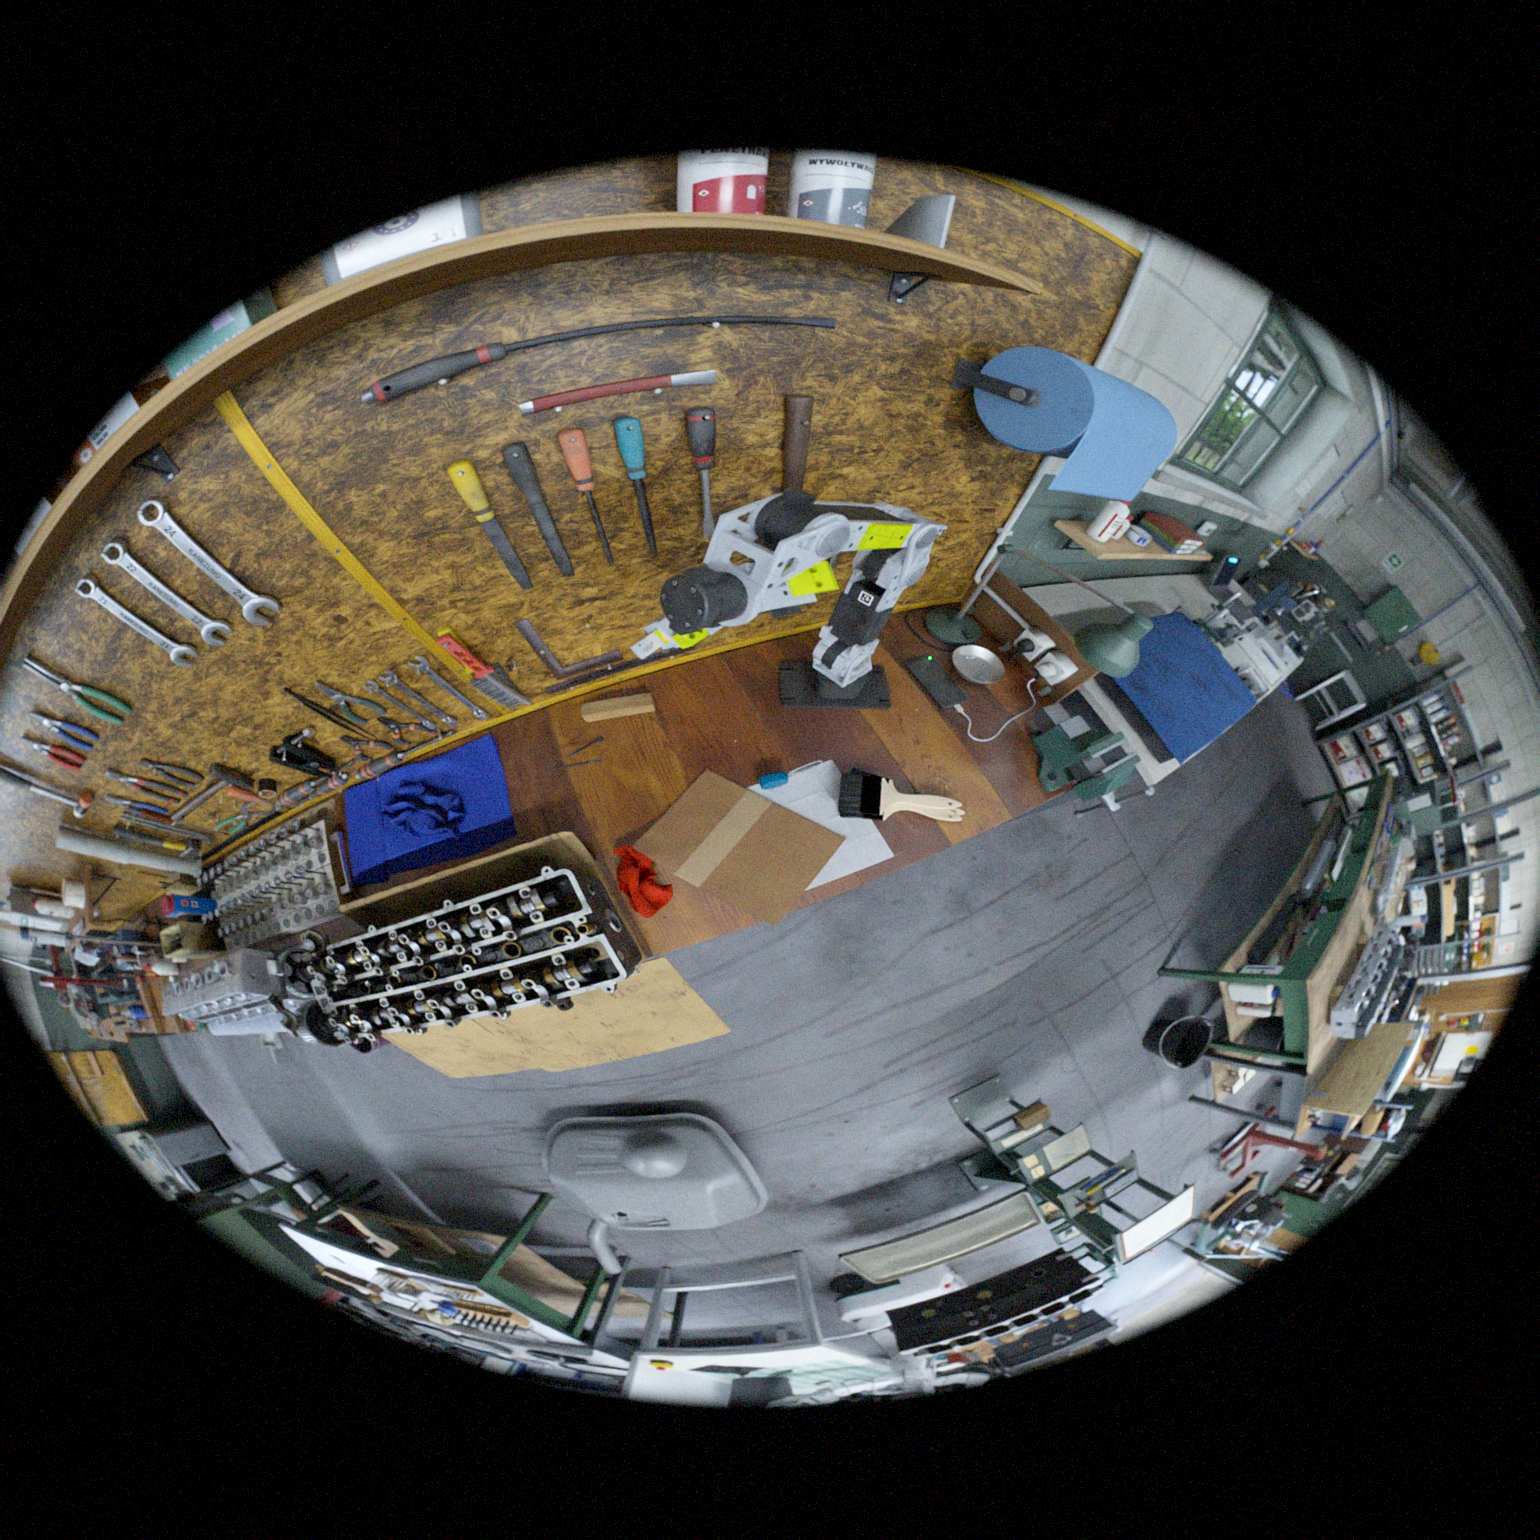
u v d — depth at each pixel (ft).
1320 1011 1.626
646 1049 2.310
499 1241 1.527
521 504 1.210
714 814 2.448
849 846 2.411
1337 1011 1.387
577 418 0.910
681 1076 4.081
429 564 1.272
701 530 1.731
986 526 2.244
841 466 1.521
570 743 2.599
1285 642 3.729
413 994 1.620
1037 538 2.590
